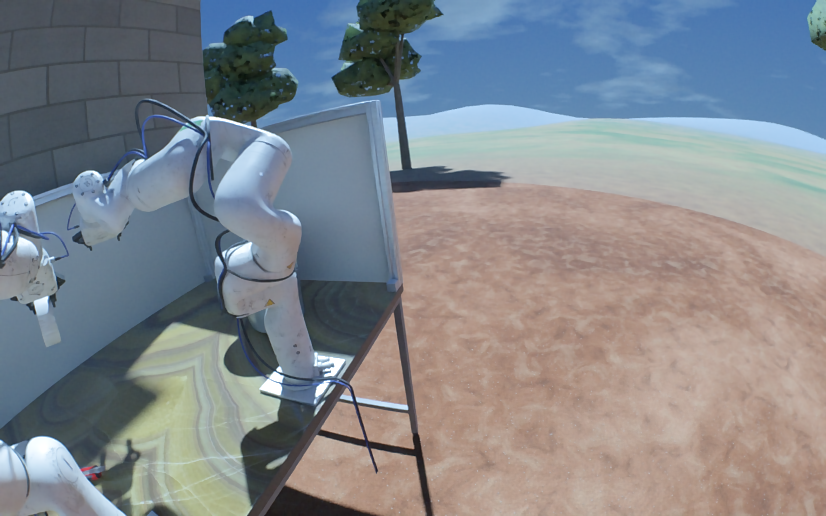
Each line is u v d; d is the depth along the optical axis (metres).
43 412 0.526
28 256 0.226
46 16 0.437
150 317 1.180
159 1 0.996
